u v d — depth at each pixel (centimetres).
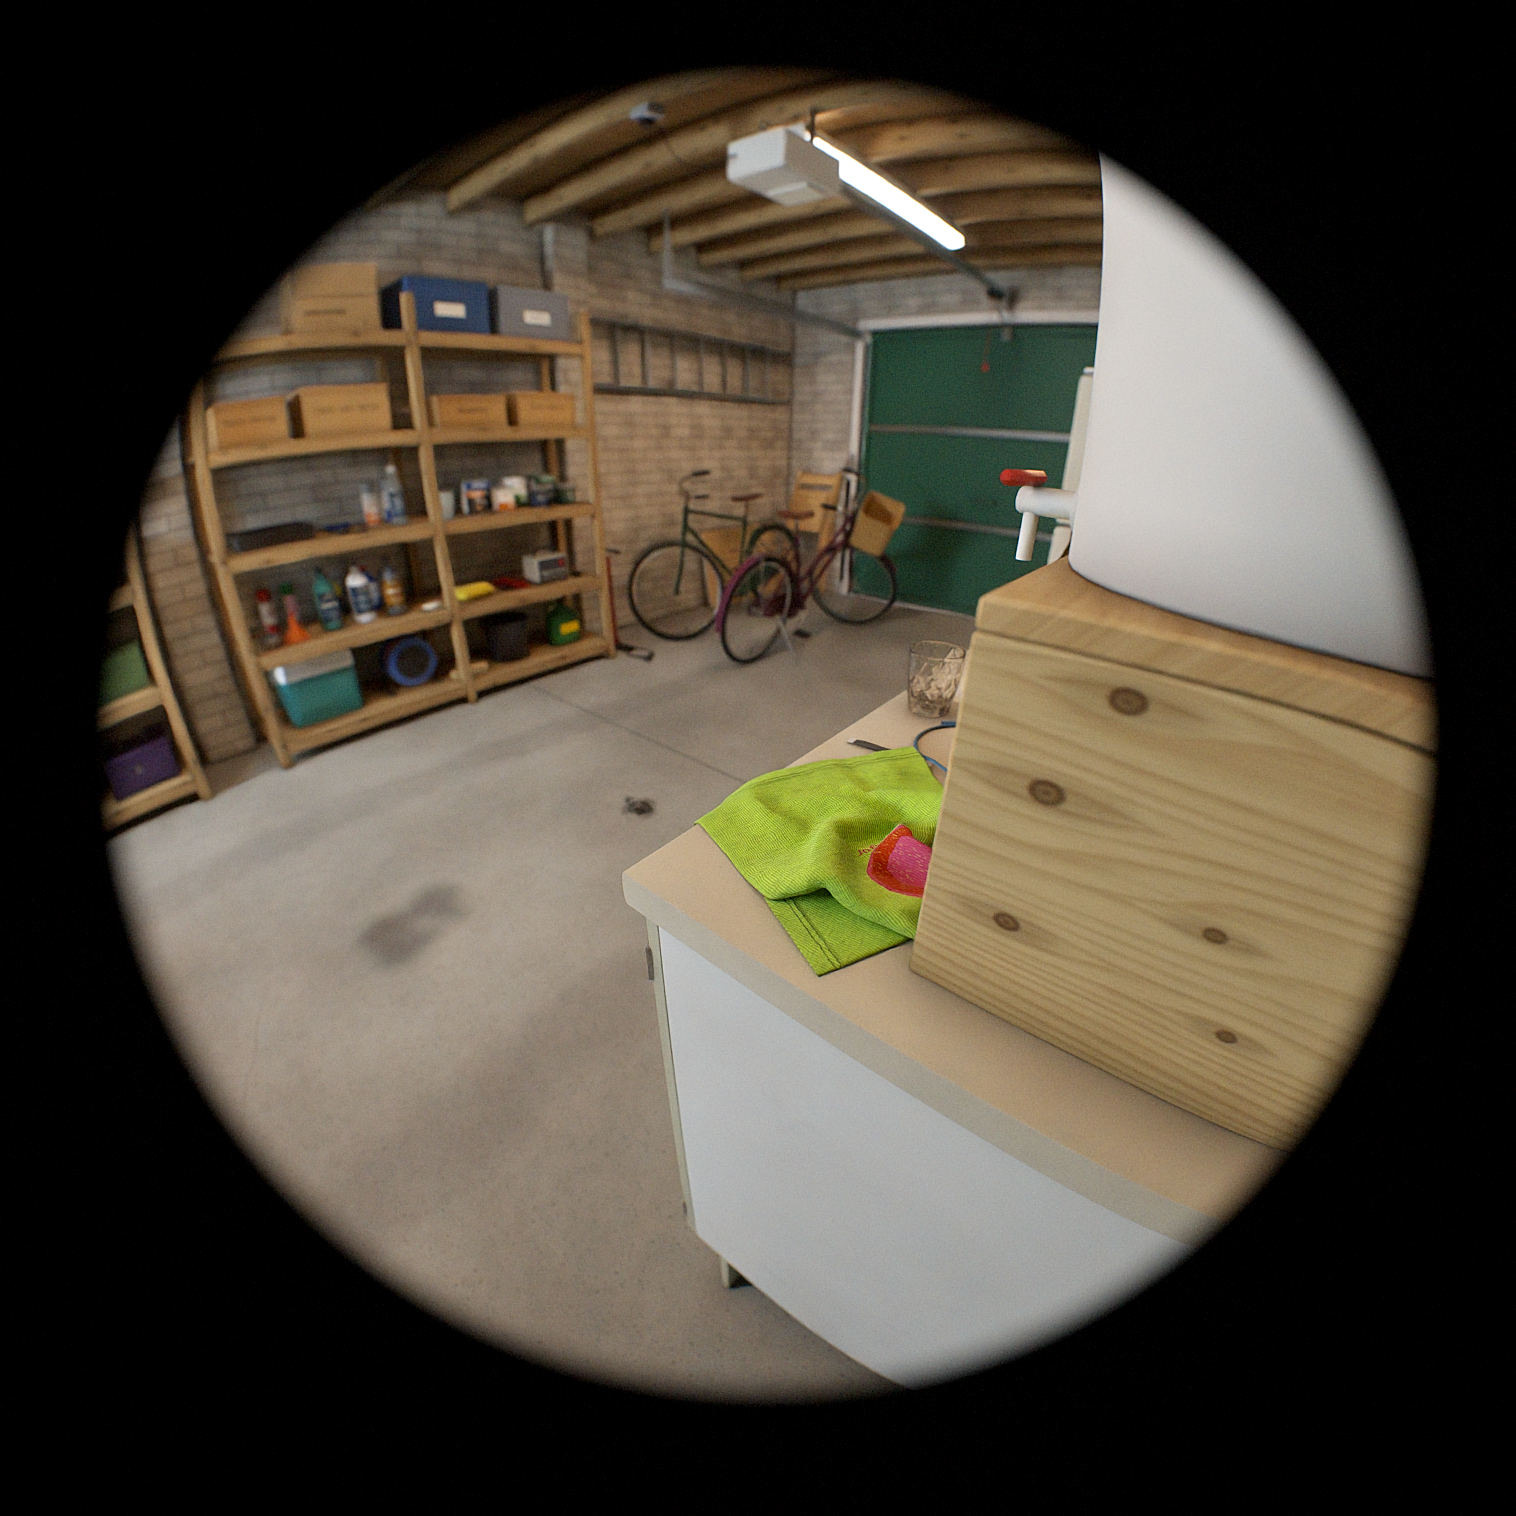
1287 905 24.9
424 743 258.1
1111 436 30.2
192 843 185.0
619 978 147.9
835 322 394.1
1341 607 22.1
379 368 244.3
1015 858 33.8
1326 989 24.5
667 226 272.2
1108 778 28.8
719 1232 76.5
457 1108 114.0
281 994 134.5
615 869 185.9
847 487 478.8
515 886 177.3
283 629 248.0
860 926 46.1
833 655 375.0
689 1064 59.1
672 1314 83.3
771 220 281.8
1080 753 29.3
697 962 49.9
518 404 273.4
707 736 269.9
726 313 400.7
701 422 417.0
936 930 39.6
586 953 154.9
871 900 46.0
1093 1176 30.0
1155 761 27.1
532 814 211.6
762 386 453.0
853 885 46.5
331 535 233.6
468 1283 83.7
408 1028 130.4
